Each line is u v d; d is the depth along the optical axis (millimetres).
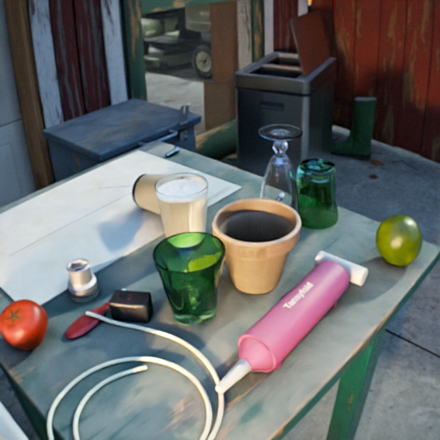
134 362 551
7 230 804
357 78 2813
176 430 468
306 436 1234
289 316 535
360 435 1220
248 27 2552
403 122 2690
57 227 806
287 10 2764
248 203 666
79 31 1844
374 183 2478
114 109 1898
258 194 887
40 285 671
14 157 2016
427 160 2728
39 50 1727
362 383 843
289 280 673
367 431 1229
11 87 1875
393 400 1313
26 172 2092
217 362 549
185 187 719
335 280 593
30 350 565
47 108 1862
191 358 556
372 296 635
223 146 2746
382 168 2633
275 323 525
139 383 524
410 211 2226
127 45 2016
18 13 1620
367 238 754
